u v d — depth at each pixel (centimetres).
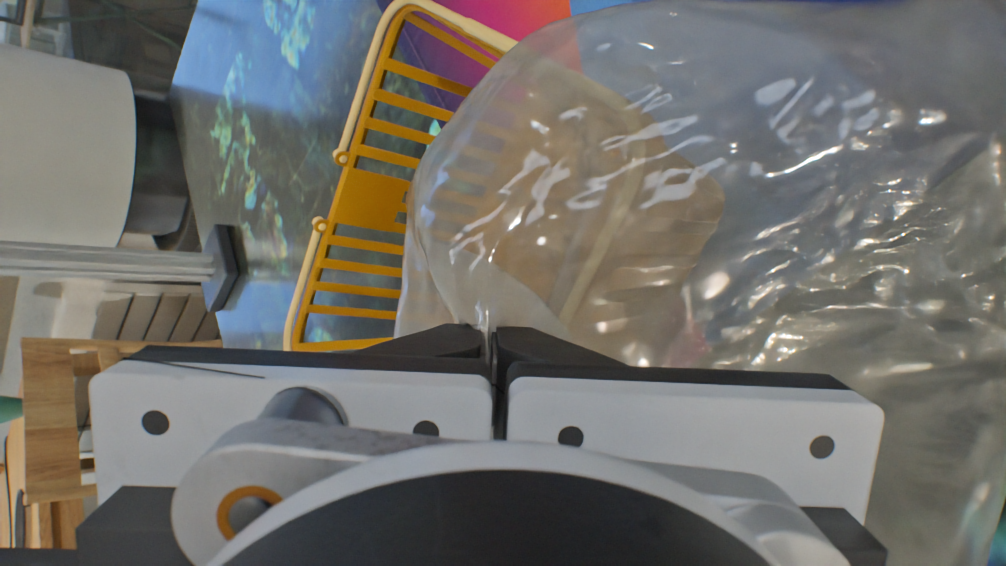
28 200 69.0
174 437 6.7
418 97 35.8
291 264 47.4
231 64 58.8
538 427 6.8
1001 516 15.9
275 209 50.0
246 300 53.8
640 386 7.0
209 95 63.2
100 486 6.7
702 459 7.0
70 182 70.5
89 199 72.5
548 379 7.1
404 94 36.9
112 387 6.5
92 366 173.3
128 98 75.0
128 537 6.0
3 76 66.7
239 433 5.1
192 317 197.1
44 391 133.3
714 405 6.9
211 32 63.5
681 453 7.0
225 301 57.6
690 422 6.9
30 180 68.1
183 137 69.3
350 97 41.7
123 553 6.0
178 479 6.8
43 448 127.4
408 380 6.8
